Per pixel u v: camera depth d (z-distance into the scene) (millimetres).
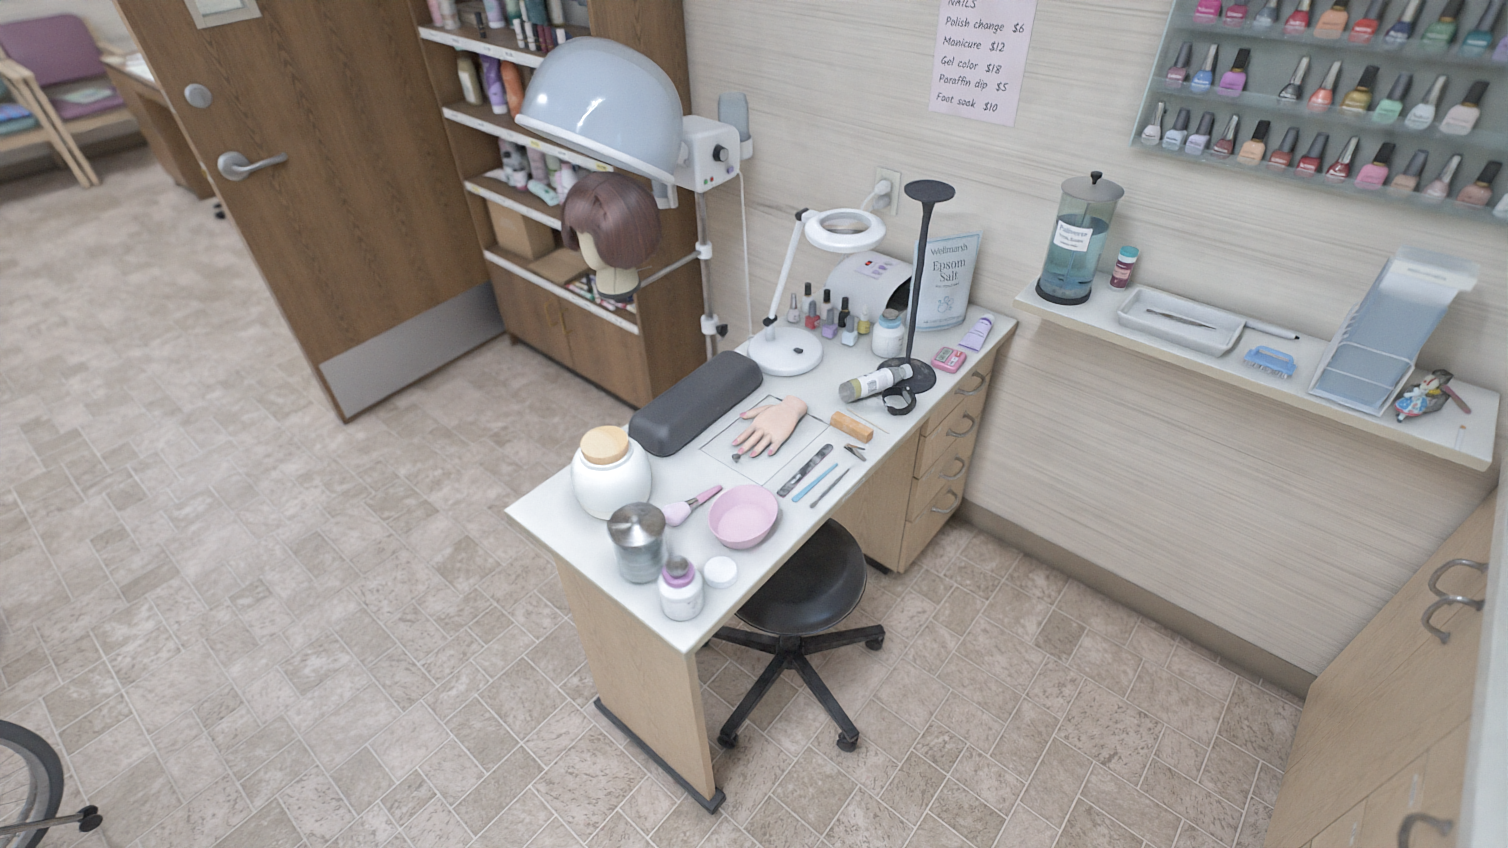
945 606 2086
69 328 3355
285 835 1673
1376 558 1547
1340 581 1625
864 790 1711
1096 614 2052
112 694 1953
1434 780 992
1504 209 1112
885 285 1782
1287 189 1310
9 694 1962
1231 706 1839
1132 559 1969
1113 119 1436
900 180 1824
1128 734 1793
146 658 2033
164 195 4489
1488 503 1299
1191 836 1617
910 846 1618
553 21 2248
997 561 2201
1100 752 1761
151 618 2134
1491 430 1192
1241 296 1452
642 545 1164
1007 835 1629
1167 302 1474
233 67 2062
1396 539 1501
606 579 1249
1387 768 1144
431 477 2546
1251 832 1619
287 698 1930
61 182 4697
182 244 3973
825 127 1887
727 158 1829
